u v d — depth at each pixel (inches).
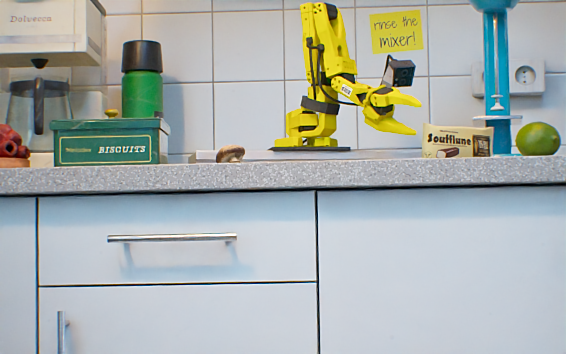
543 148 88.72
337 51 97.29
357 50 111.42
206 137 111.83
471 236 88.12
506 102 99.99
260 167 87.80
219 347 88.81
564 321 87.36
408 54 111.10
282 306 88.69
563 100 109.98
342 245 88.67
